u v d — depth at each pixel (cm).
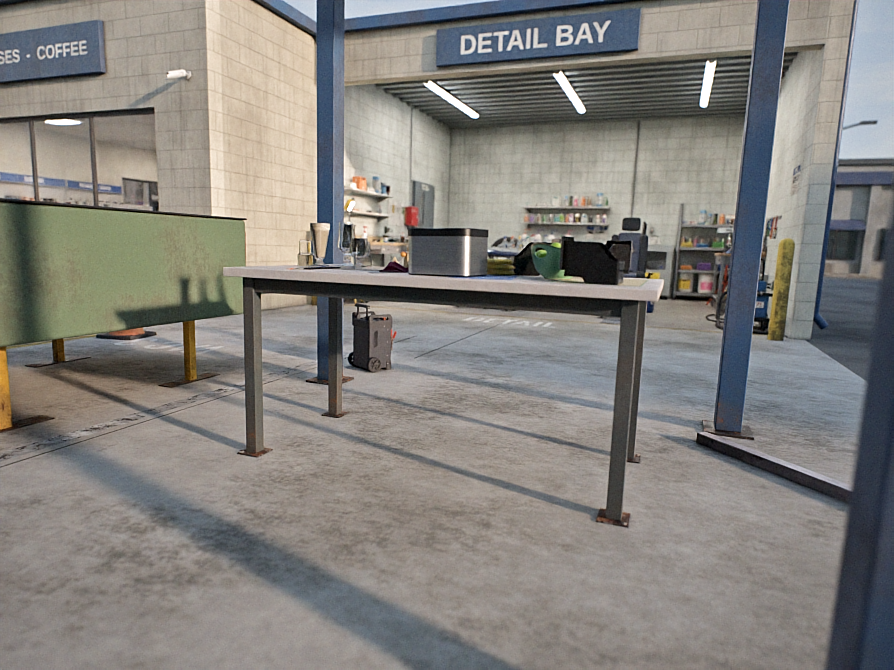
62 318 263.8
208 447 247.8
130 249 293.6
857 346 595.5
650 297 174.0
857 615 74.3
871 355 77.7
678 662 126.4
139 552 163.6
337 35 340.0
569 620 139.6
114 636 128.9
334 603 143.3
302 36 767.7
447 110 1109.2
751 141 269.5
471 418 302.0
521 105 1054.1
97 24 659.2
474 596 148.0
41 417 279.2
